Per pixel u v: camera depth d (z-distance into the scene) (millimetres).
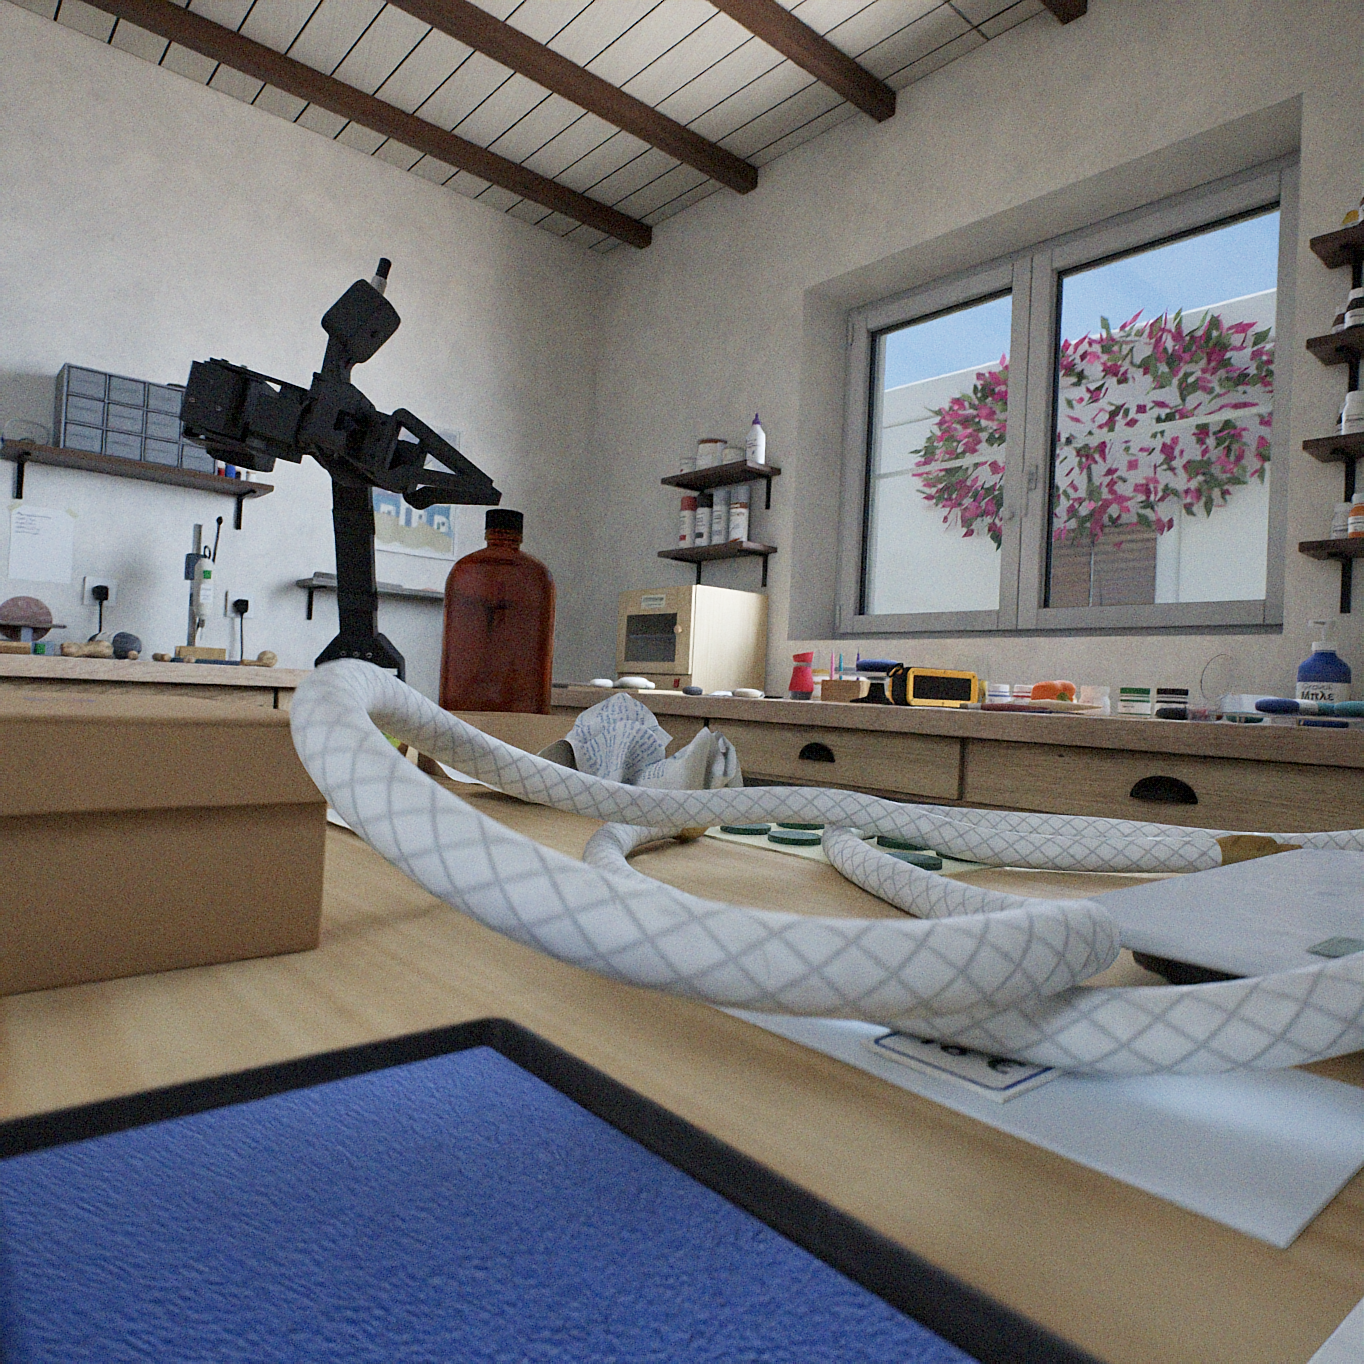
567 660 3831
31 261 2625
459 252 3482
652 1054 173
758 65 2690
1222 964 202
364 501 1051
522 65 2634
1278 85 2001
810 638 3082
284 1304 79
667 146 2992
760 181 3205
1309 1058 155
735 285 3276
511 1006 195
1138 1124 151
